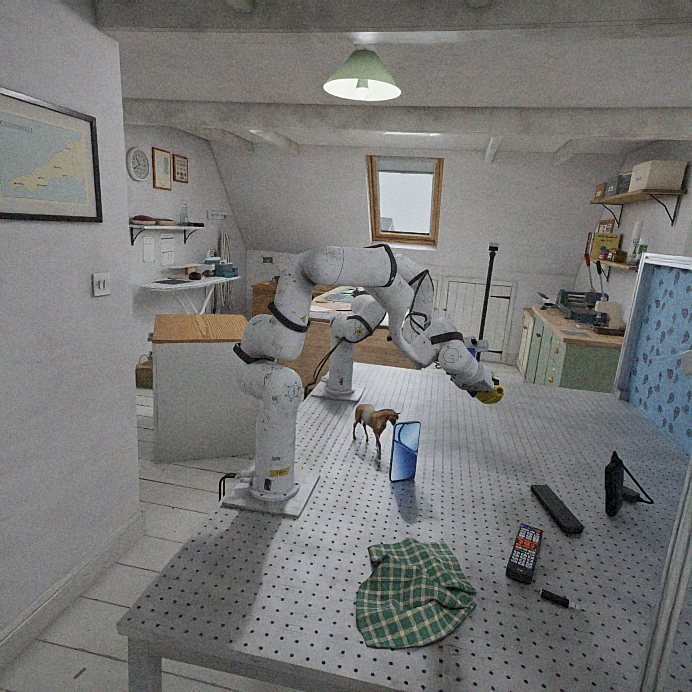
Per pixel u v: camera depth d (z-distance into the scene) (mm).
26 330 1574
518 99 2748
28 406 1617
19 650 1699
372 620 813
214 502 2613
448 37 1544
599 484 1347
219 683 1629
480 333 2159
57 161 1604
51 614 1818
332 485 1238
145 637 788
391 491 1230
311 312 3227
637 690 692
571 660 787
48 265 1626
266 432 1110
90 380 1876
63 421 1770
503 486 1296
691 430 1571
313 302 3632
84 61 1686
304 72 2513
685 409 1620
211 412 3003
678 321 1730
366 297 1807
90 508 1968
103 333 1914
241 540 1008
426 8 1487
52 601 1813
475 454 1469
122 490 2152
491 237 5254
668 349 1777
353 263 1029
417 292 1751
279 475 1137
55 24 1564
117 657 1701
